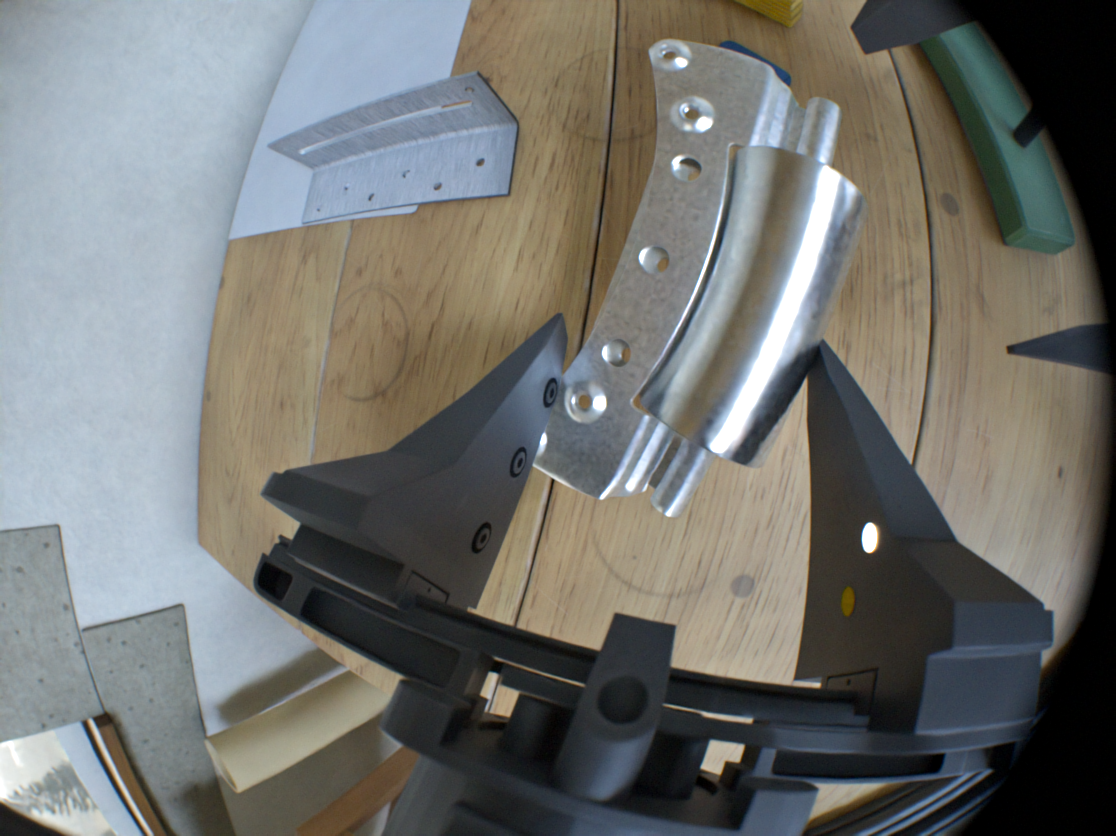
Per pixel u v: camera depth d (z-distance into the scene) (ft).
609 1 0.525
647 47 0.506
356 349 0.828
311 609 0.287
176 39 0.721
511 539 0.662
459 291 0.706
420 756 0.176
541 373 0.341
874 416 0.193
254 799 1.579
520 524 0.654
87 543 0.910
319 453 0.888
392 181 0.766
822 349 0.248
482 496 0.311
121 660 0.992
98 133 0.678
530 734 0.165
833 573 0.203
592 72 0.562
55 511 0.818
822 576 0.219
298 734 1.317
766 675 0.445
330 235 0.874
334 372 0.861
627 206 0.556
